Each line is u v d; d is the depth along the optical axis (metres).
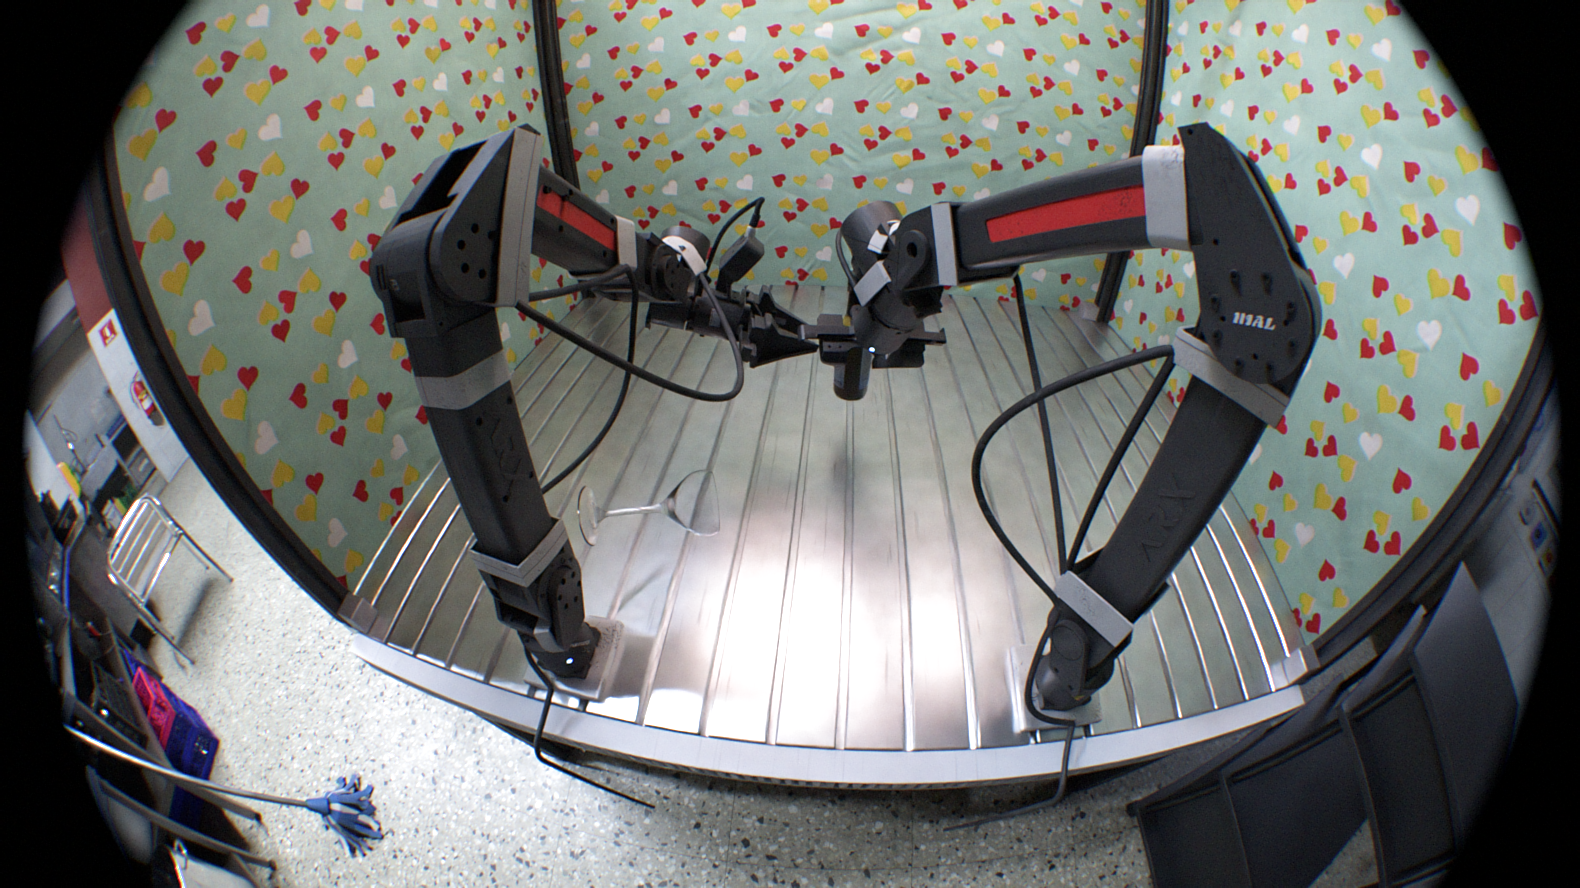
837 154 0.827
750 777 0.367
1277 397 0.133
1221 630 0.400
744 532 0.553
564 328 0.254
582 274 0.369
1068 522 0.532
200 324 0.186
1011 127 0.725
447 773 0.842
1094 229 0.197
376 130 0.353
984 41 0.600
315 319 0.360
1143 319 0.813
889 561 0.504
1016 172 0.794
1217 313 0.142
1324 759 0.407
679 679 0.410
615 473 0.612
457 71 0.449
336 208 0.342
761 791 0.900
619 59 0.678
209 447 0.211
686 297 0.491
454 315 0.213
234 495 0.244
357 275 0.415
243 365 0.260
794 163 0.850
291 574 0.335
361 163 0.354
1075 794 0.818
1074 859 0.699
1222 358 0.147
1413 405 0.186
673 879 0.739
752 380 0.761
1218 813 0.494
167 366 0.142
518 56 0.574
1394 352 0.208
